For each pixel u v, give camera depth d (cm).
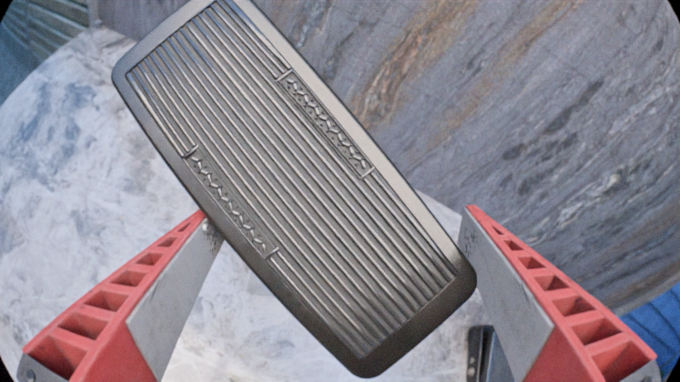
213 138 10.8
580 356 5.0
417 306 10.7
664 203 36.3
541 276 8.0
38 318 28.6
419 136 51.0
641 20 22.4
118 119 48.6
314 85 11.2
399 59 42.8
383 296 10.6
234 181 10.6
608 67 29.8
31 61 125.4
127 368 5.9
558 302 7.0
